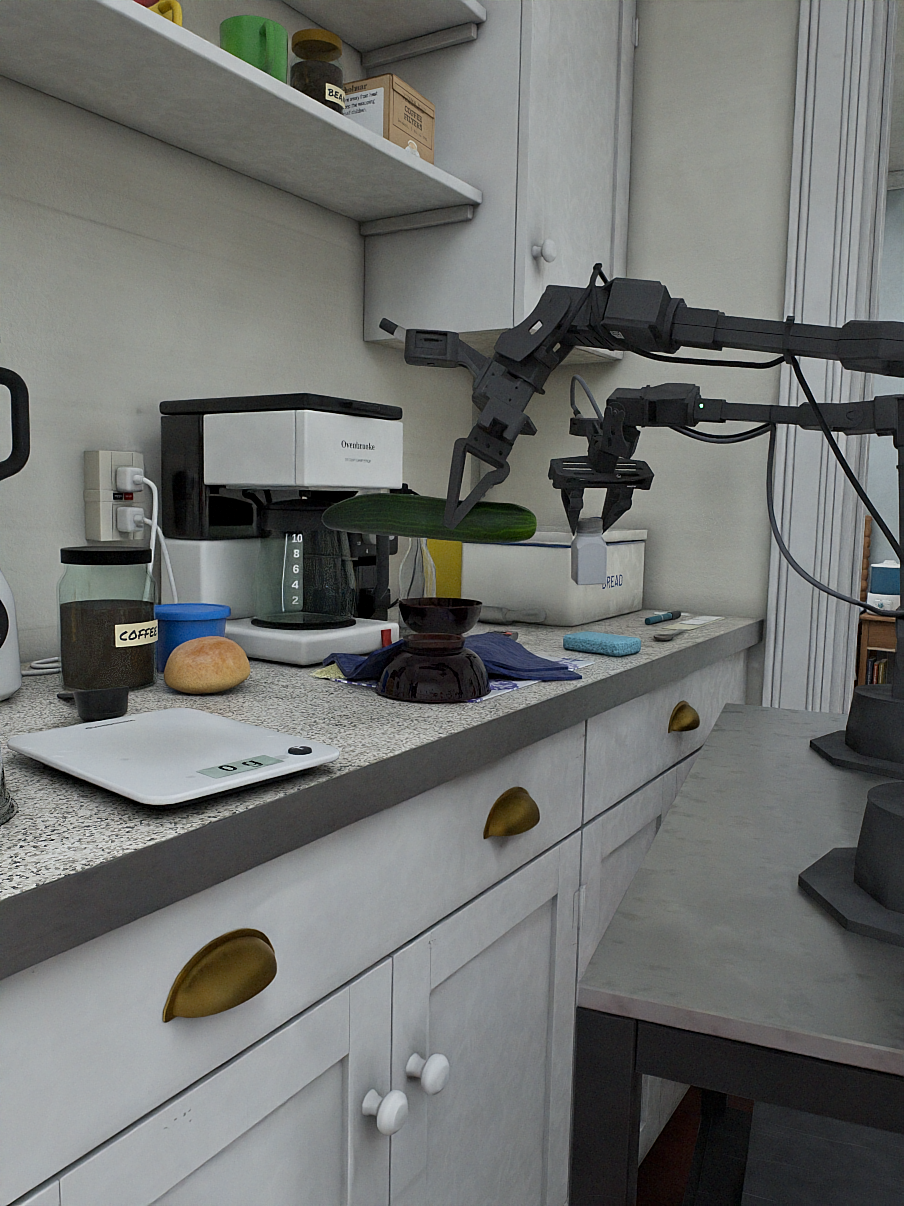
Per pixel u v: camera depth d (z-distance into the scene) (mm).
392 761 778
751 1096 586
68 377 1196
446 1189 972
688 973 636
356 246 1653
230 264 1410
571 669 1182
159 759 693
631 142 1824
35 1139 542
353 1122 809
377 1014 827
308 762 697
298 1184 764
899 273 4905
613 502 1430
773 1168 1255
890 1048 552
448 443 1949
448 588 1788
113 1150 591
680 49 1759
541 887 1089
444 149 1566
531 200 1508
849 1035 565
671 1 1760
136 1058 601
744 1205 1187
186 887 597
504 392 841
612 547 1699
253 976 650
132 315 1270
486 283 1545
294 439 1134
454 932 929
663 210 1801
